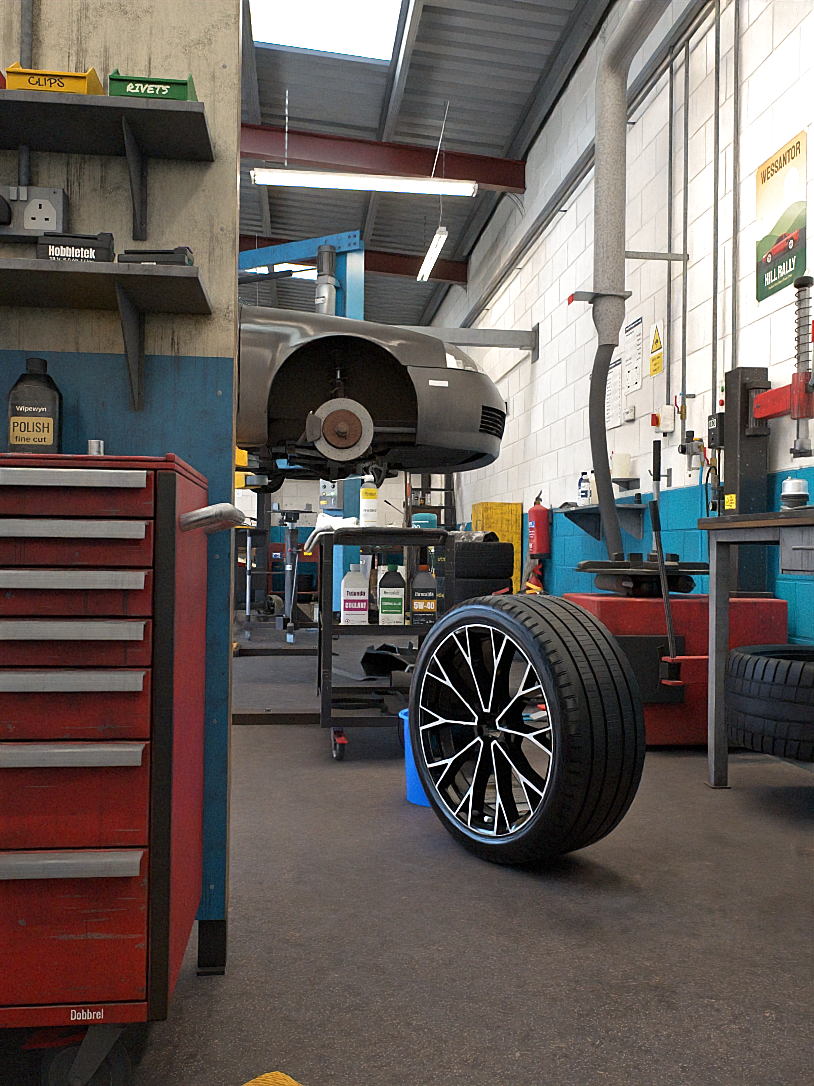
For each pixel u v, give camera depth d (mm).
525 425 8477
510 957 1819
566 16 6577
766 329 4085
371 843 2516
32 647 1229
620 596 3896
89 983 1233
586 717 2144
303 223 11209
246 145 8350
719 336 4547
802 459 3777
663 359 5246
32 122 1587
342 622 3534
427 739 2578
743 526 2907
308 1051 1469
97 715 1237
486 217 10045
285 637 8375
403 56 6964
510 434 9083
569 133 7194
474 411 5002
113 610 1241
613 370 6079
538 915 2031
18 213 1657
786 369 3911
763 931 1961
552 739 2171
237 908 2049
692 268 4880
